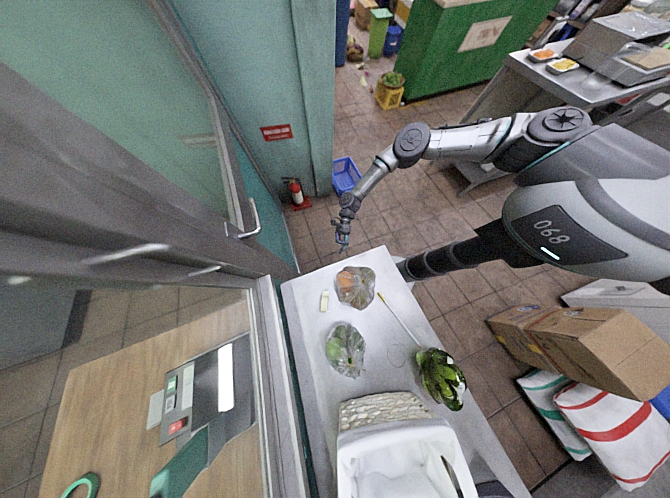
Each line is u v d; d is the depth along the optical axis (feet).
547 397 3.488
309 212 5.406
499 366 3.983
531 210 1.021
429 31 6.517
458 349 4.043
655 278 0.862
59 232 0.459
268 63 2.567
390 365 1.464
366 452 0.949
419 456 1.215
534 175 1.040
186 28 2.101
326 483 1.193
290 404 1.178
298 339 1.491
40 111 0.491
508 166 1.171
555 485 3.259
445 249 1.962
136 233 0.555
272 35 2.374
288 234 4.506
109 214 0.508
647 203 0.791
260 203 2.600
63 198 0.435
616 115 4.678
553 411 3.423
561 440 3.403
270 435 1.058
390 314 1.632
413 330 1.590
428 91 8.206
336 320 1.573
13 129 0.408
